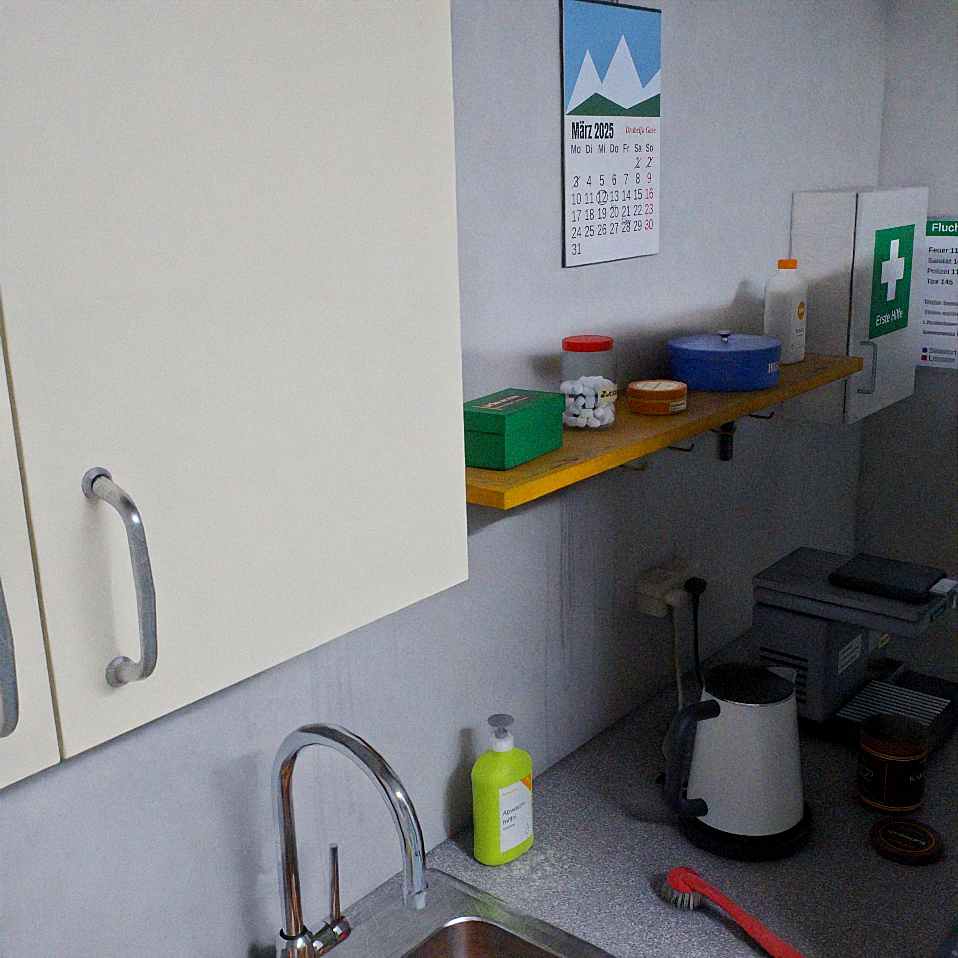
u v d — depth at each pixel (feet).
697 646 6.307
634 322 5.670
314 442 2.779
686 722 4.769
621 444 4.569
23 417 2.185
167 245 2.374
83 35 2.161
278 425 2.682
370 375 2.893
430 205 2.968
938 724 5.719
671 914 4.552
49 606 2.290
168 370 2.423
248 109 2.480
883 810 5.195
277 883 4.324
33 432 2.206
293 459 2.735
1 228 2.096
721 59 5.934
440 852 5.000
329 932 4.176
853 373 6.842
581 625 5.718
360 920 4.548
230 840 4.105
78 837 3.603
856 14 7.121
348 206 2.748
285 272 2.628
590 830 5.134
